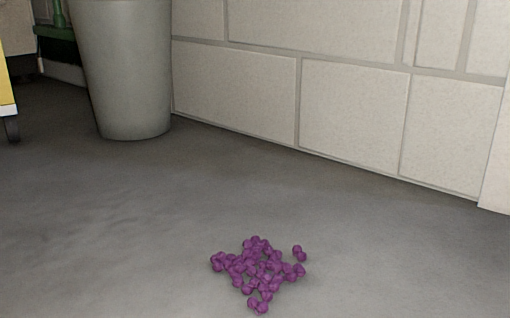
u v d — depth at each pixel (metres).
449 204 0.722
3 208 0.716
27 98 1.333
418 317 0.488
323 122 0.877
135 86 0.940
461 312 0.495
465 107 0.694
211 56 1.026
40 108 1.235
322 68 0.841
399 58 0.740
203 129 1.067
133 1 0.864
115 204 0.726
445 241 0.624
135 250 0.607
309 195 0.753
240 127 1.035
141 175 0.829
